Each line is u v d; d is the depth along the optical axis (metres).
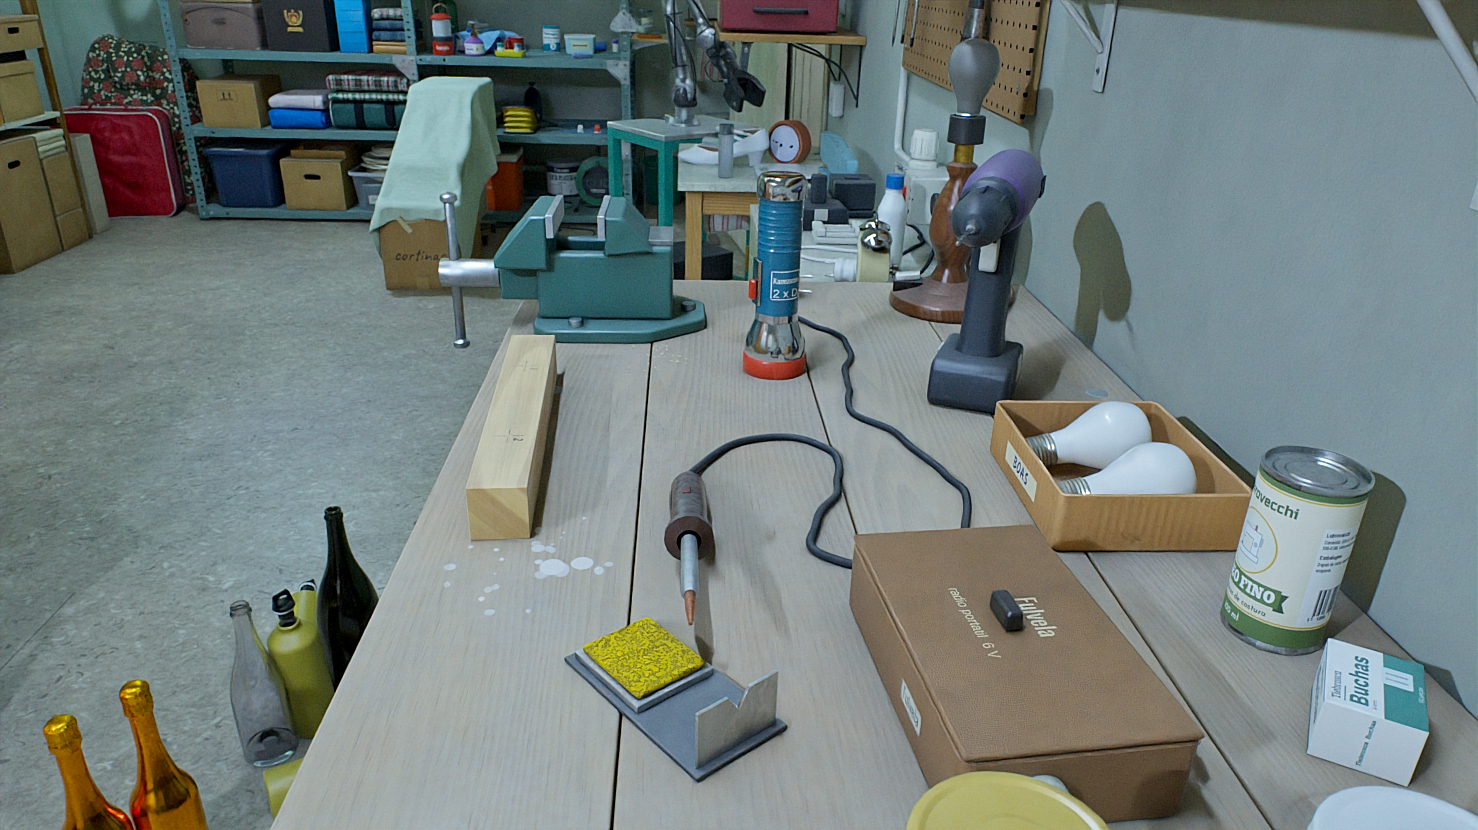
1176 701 0.473
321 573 2.199
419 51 4.885
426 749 0.500
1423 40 0.593
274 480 2.577
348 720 0.518
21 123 4.133
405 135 4.193
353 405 3.017
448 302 3.935
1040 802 0.333
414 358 3.381
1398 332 0.613
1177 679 0.568
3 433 2.777
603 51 5.261
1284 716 0.542
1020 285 1.273
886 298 1.206
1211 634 0.608
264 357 3.350
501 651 0.573
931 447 0.834
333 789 0.475
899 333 1.092
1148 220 0.942
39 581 2.141
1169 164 0.902
